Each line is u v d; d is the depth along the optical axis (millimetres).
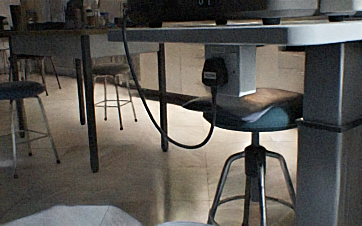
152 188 2046
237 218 1705
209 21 3733
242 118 1122
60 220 1746
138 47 2381
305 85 1115
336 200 1094
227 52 714
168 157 2507
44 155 2636
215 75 714
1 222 1747
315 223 1148
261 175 1254
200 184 2073
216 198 1368
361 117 1141
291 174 2161
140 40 815
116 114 3758
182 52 4070
